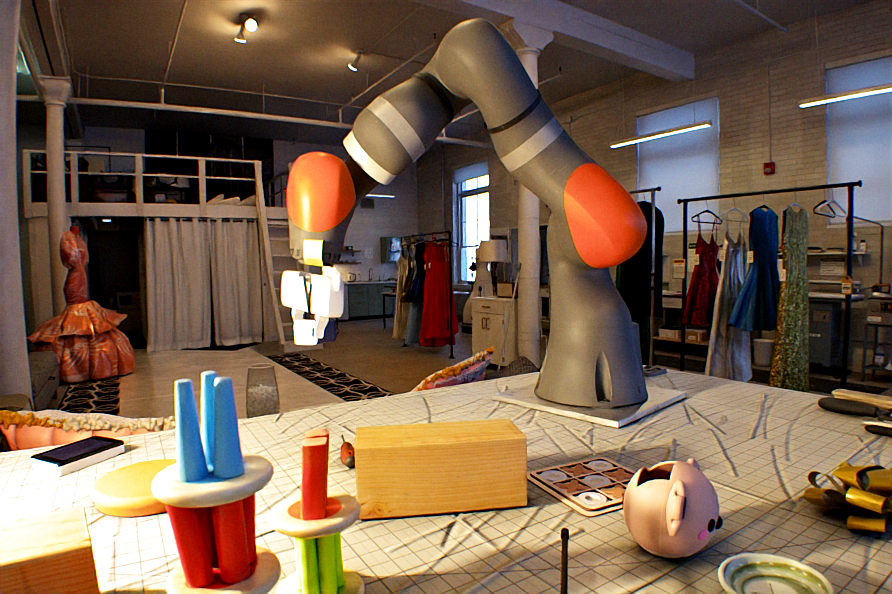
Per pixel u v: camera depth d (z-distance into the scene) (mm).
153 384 5682
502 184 10824
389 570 507
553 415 1031
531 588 473
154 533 571
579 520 602
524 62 5546
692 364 6351
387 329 10573
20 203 9180
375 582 486
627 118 8113
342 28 6252
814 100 5029
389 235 13455
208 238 8398
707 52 6871
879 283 5216
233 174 9396
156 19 5655
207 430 356
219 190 9274
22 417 1202
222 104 9003
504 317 5955
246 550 347
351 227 12884
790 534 539
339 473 755
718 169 6967
